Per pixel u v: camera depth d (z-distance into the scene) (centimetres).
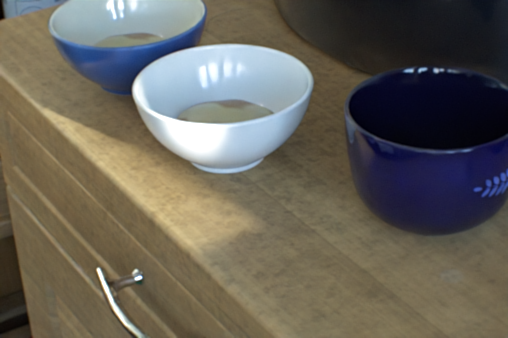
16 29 104.7
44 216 104.4
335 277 72.2
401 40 89.7
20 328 181.9
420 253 74.0
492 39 86.4
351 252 74.4
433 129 79.9
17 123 103.5
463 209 71.8
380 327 68.0
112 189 83.2
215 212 78.7
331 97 91.6
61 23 94.2
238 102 85.1
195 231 77.0
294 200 79.6
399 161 70.4
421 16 87.5
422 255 73.8
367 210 78.3
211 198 80.2
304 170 82.8
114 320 96.8
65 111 91.4
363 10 90.7
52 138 91.0
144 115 79.9
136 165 84.2
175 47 89.1
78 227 97.5
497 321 68.0
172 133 78.6
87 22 96.6
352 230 76.4
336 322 68.6
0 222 144.7
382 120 78.7
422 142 80.3
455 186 70.6
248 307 70.3
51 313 113.1
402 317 68.7
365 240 75.4
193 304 81.6
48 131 91.4
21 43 102.2
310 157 84.2
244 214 78.4
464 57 87.9
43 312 114.7
